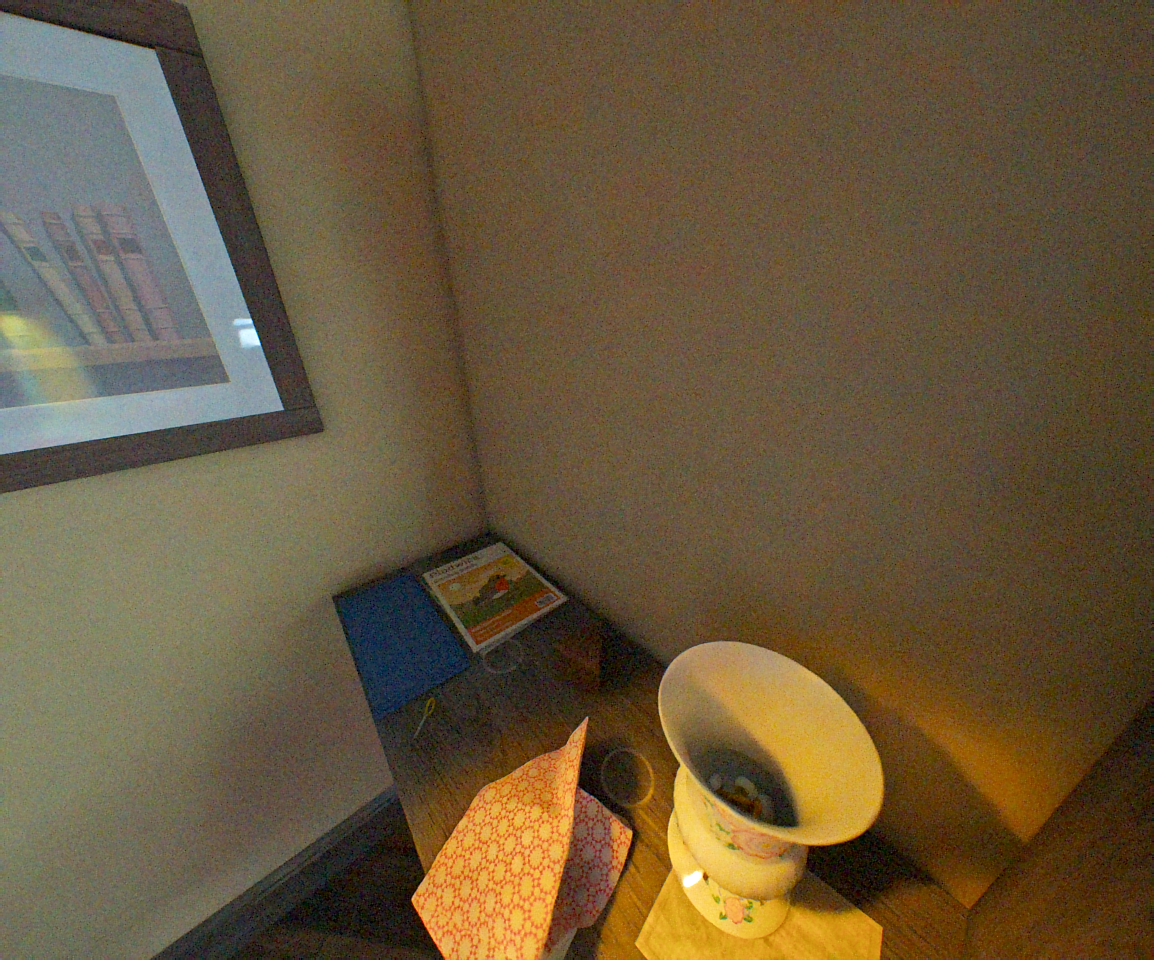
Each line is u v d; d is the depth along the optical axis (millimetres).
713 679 380
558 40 442
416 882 1050
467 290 780
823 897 372
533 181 541
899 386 295
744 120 323
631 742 517
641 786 468
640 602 631
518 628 706
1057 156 213
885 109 259
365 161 679
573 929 362
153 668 699
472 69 572
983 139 231
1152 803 198
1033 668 282
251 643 789
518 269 627
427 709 559
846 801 273
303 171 633
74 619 616
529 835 387
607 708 564
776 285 340
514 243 615
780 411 369
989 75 223
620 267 467
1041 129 215
